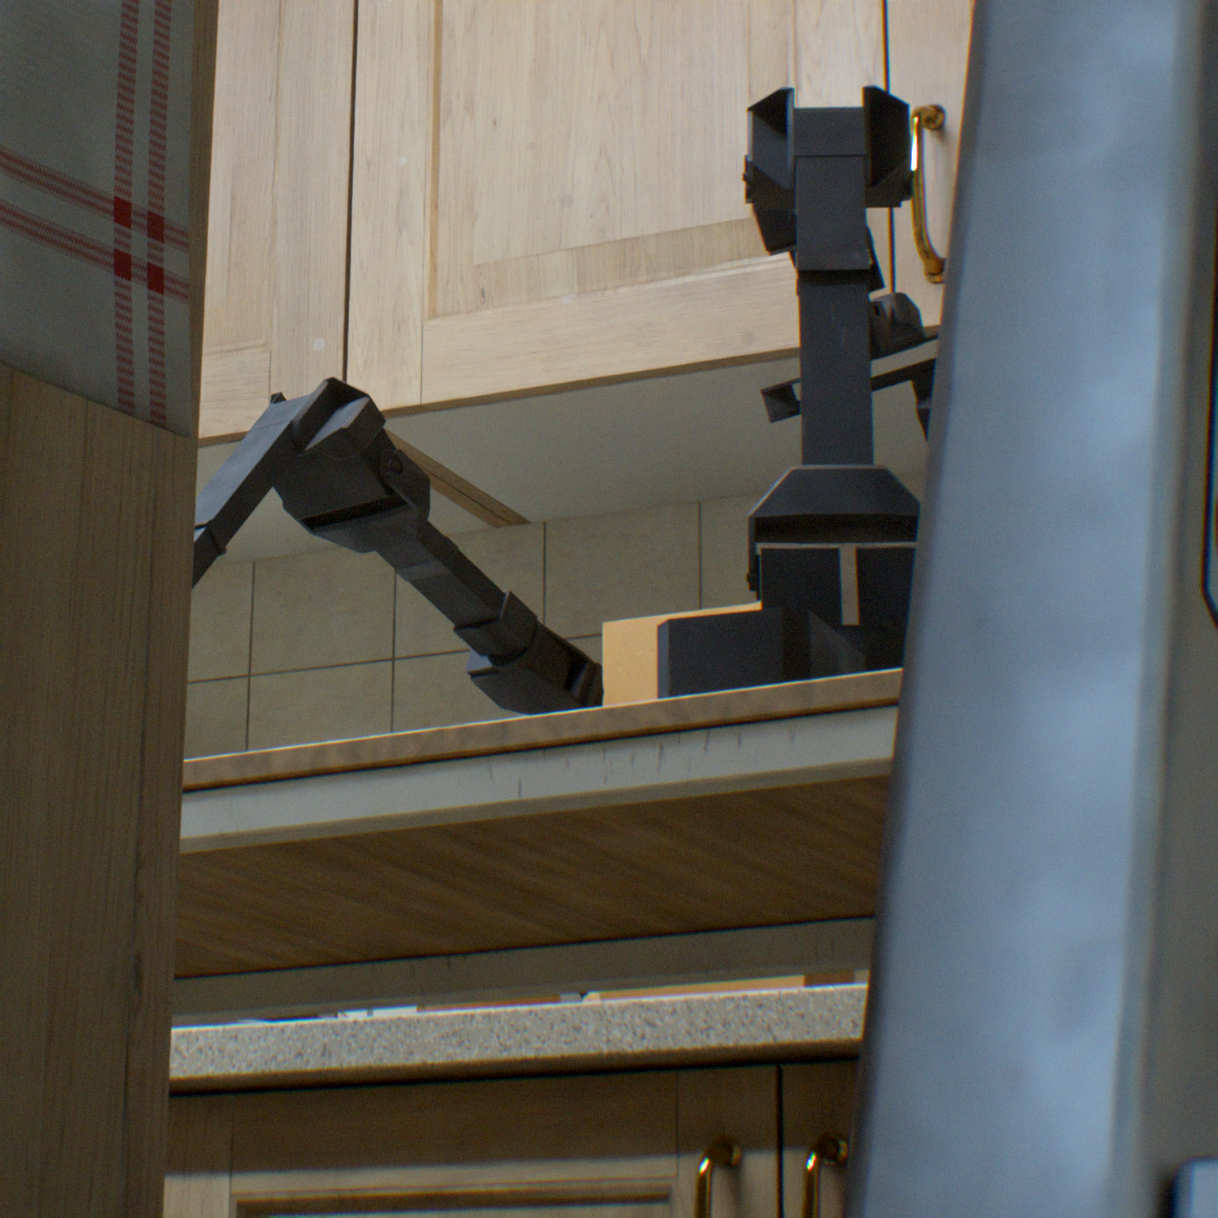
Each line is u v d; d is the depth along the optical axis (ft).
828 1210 7.439
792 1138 7.530
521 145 9.732
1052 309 1.322
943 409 1.313
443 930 7.314
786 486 6.582
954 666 1.232
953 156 9.069
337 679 10.691
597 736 5.809
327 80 10.124
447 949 7.500
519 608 8.412
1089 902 1.146
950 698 1.224
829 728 5.587
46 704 2.381
